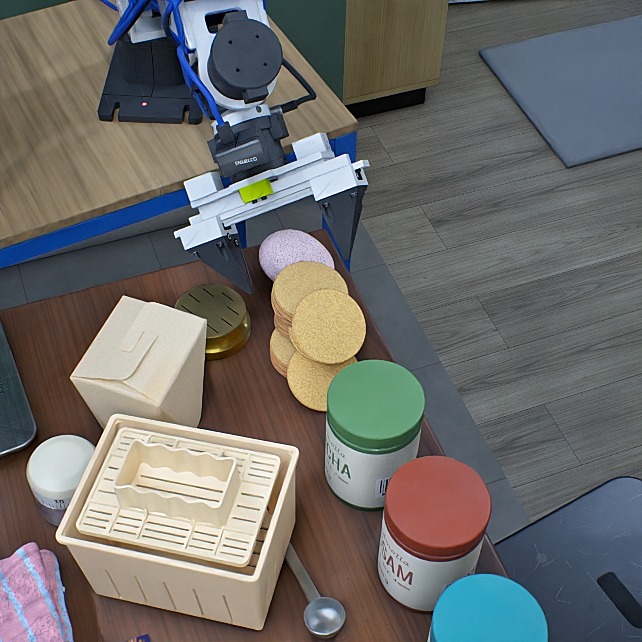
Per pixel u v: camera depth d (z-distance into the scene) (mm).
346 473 890
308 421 987
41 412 988
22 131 1277
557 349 2234
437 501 800
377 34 2528
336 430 857
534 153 2641
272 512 908
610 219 2492
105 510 811
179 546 787
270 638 849
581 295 2334
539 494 2003
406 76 2658
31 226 1172
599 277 2371
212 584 790
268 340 1049
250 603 802
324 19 2192
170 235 2433
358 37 2514
